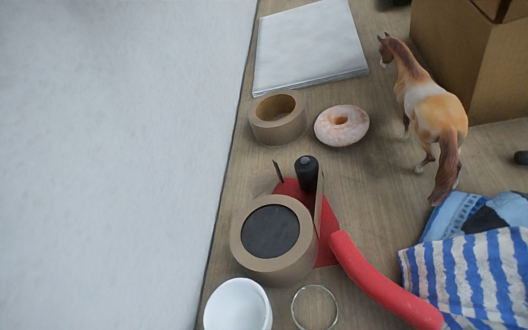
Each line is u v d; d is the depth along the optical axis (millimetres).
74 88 284
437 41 550
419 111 387
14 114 230
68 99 276
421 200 440
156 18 436
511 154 450
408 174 472
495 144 467
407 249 369
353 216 451
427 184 453
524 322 301
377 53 693
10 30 239
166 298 375
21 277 221
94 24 320
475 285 315
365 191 473
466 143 481
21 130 233
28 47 249
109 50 335
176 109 454
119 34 355
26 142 236
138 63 381
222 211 522
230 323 391
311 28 822
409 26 726
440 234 383
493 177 434
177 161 437
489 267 312
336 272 406
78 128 282
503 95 456
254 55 843
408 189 456
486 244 321
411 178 466
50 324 237
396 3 790
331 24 806
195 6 573
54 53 270
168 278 384
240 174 567
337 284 396
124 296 310
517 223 338
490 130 485
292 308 388
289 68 729
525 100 462
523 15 380
